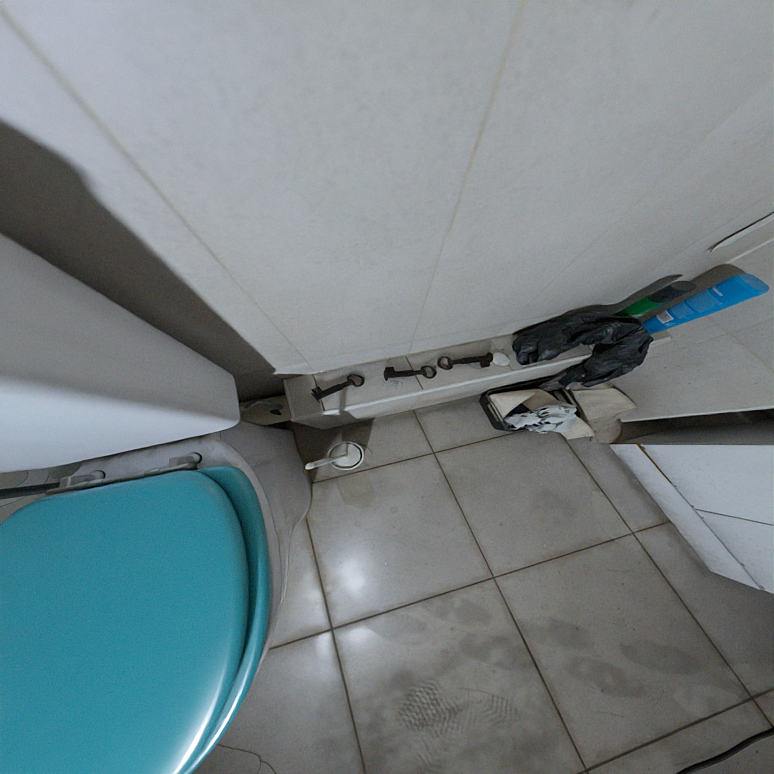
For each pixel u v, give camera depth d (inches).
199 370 11.31
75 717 7.85
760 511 19.29
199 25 3.99
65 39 3.84
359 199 7.38
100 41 3.93
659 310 23.38
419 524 25.72
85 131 4.81
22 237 6.31
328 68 4.75
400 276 11.30
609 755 19.05
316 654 21.31
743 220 13.43
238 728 19.40
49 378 5.32
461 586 23.53
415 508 26.37
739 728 19.75
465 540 25.14
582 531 25.65
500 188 8.11
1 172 5.09
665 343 23.88
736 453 19.35
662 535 25.59
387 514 26.09
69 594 9.17
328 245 8.73
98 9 3.67
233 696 8.77
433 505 26.52
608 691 20.56
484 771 18.62
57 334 5.75
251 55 4.39
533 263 12.77
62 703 7.97
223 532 10.19
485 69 5.26
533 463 28.60
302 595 23.05
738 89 6.83
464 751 19.04
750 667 21.32
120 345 7.42
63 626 8.78
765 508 18.96
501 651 21.55
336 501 26.58
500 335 22.96
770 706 20.30
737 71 6.40
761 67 6.44
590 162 7.95
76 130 4.77
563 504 26.75
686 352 22.67
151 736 7.72
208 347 13.38
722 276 19.03
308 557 24.35
